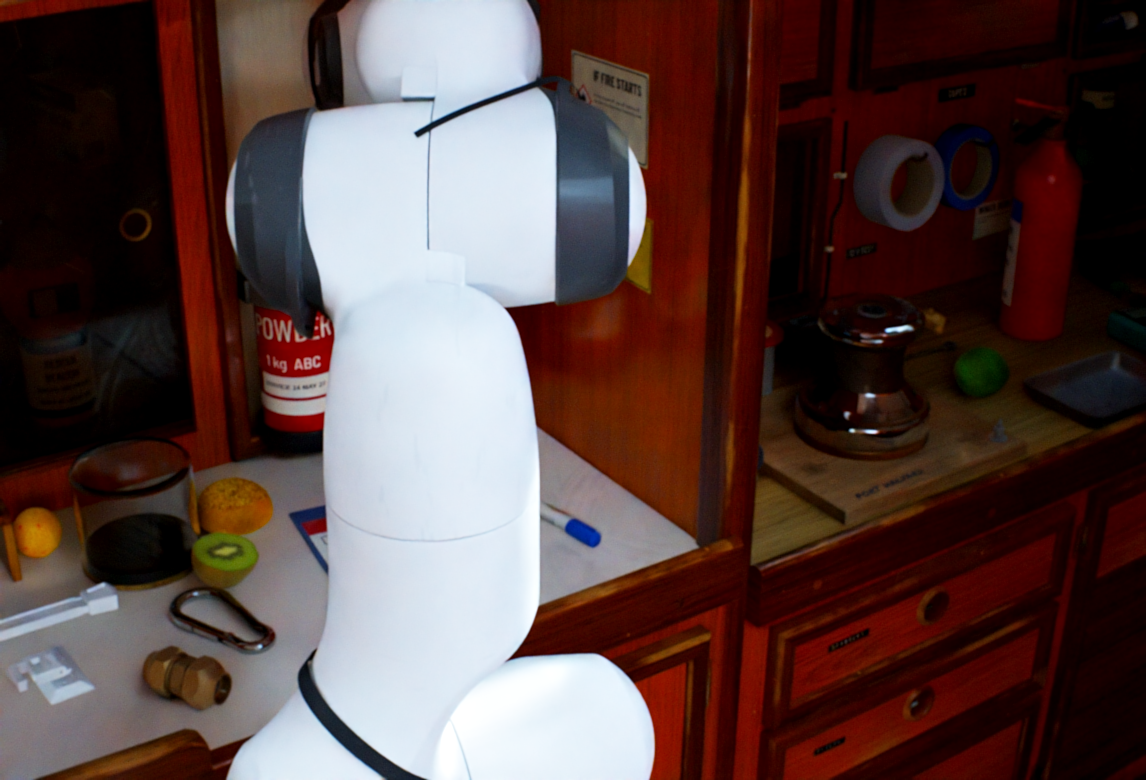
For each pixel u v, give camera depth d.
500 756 0.842
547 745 0.852
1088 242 2.178
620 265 0.793
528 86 0.798
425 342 0.722
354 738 0.794
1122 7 2.358
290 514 1.454
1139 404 1.723
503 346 0.741
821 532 1.513
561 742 0.855
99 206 1.720
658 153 1.335
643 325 1.419
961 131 1.963
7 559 1.340
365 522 0.752
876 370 1.603
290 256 0.762
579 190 0.767
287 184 0.764
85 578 1.354
